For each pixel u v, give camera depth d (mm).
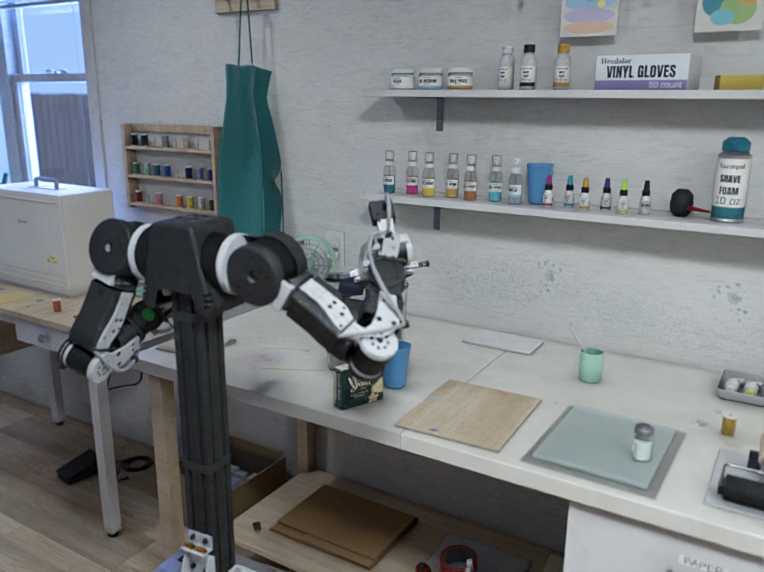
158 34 2460
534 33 1780
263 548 2048
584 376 1641
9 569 2210
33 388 3379
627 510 1173
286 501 2286
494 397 1544
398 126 2042
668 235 1717
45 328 2281
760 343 1661
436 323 2066
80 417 3220
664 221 1564
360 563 1964
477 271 2010
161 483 1903
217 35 2322
